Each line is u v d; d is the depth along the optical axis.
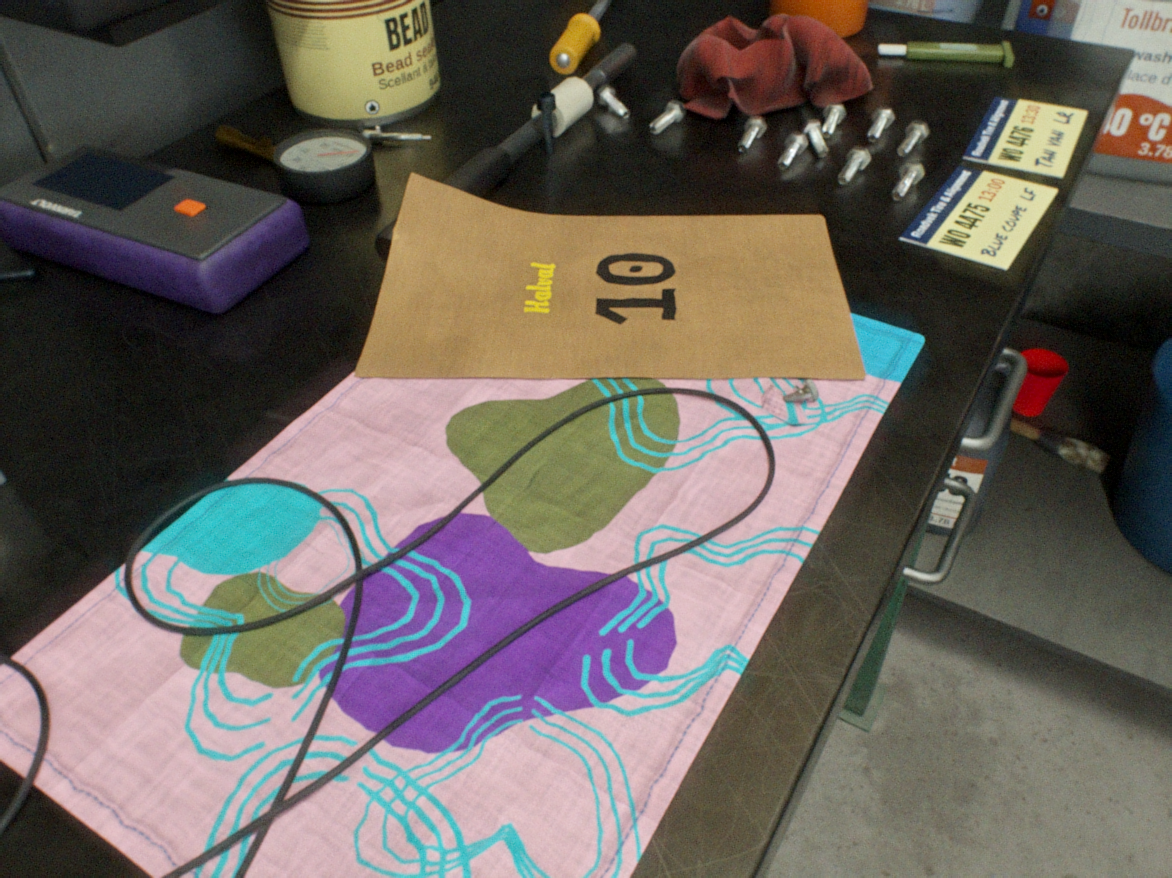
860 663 0.373
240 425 0.440
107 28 0.461
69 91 0.636
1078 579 1.302
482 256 0.530
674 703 0.326
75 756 0.318
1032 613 1.263
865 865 1.167
